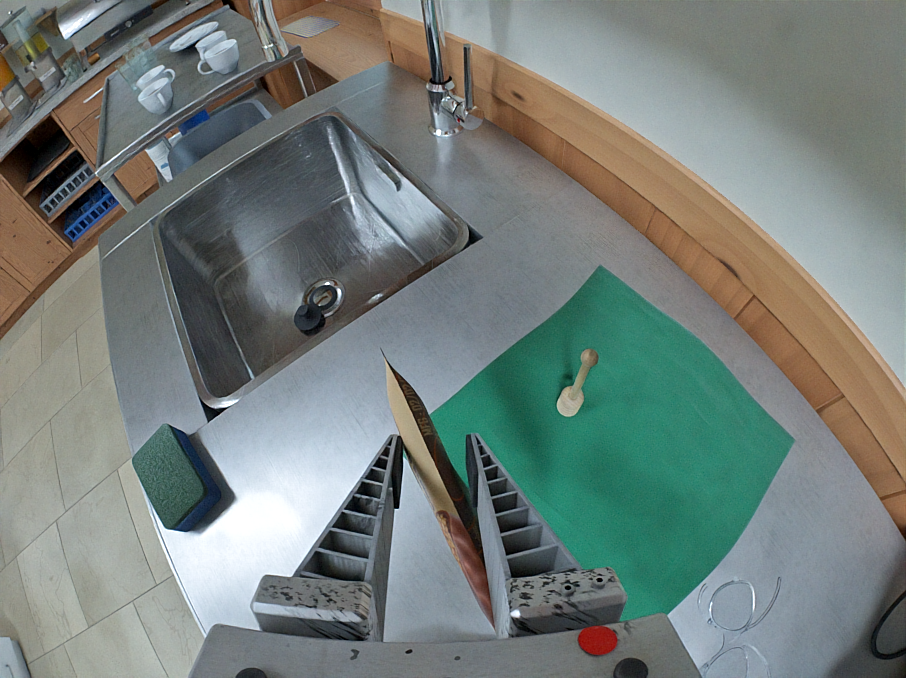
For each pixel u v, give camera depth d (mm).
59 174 1809
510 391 387
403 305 440
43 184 1624
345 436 382
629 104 380
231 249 707
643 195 439
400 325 429
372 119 601
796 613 256
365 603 76
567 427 367
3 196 1261
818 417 338
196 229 627
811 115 219
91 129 1443
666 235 455
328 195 763
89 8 1014
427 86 502
